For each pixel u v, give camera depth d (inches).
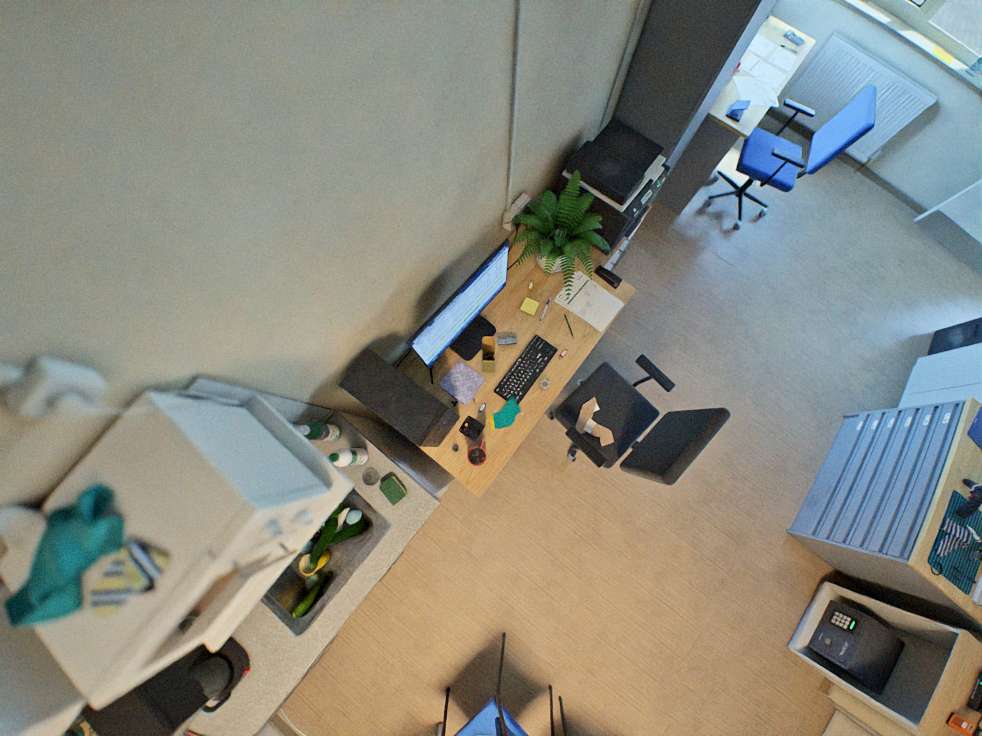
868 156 99.12
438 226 41.53
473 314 51.82
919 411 66.72
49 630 18.17
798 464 82.55
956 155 85.44
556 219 53.69
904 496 59.83
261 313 27.58
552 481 81.18
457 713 68.99
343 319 37.68
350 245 31.22
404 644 72.23
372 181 28.42
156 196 16.63
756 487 81.14
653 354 89.26
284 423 32.10
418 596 74.71
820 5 81.94
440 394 56.11
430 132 30.14
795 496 80.67
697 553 77.39
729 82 75.07
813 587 75.44
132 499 20.27
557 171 62.25
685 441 48.41
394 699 69.48
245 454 24.80
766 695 69.80
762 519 79.29
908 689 55.57
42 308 15.17
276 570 28.92
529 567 76.46
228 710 39.29
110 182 14.66
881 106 87.75
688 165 85.98
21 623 16.24
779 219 100.56
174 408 22.88
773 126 110.24
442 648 72.15
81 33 10.85
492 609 74.24
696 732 68.10
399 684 70.23
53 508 19.98
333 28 18.28
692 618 73.94
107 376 20.00
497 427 54.81
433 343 46.23
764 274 95.68
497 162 43.02
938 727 41.83
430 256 44.63
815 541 71.07
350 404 53.26
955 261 98.57
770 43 79.25
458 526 78.47
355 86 21.72
